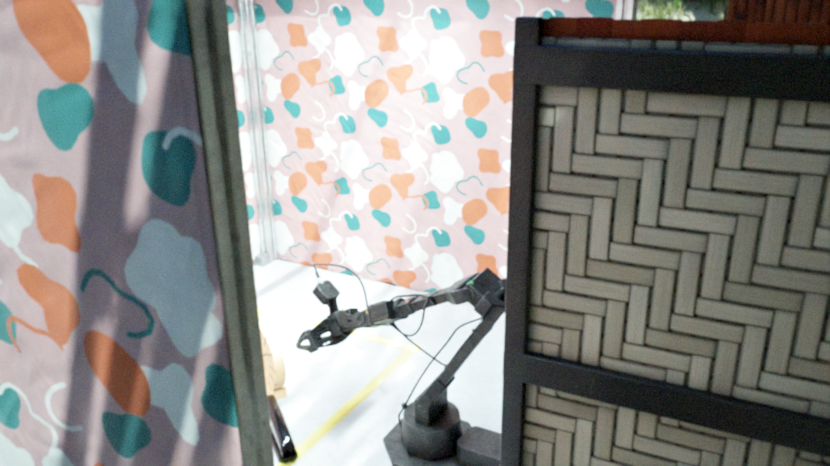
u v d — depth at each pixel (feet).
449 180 7.008
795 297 2.937
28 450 2.777
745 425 3.164
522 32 3.039
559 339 3.501
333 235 7.921
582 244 3.279
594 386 3.440
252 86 7.625
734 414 3.171
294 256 8.323
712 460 3.342
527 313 3.494
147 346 2.187
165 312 2.096
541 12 6.038
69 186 2.095
